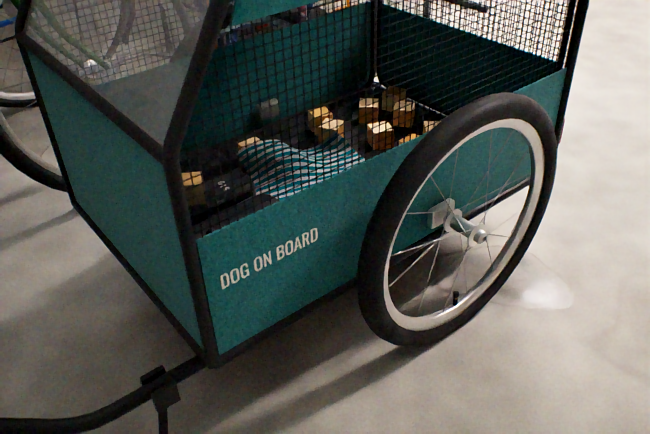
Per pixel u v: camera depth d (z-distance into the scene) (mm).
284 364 1231
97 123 954
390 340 1130
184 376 989
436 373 1199
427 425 1108
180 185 776
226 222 1185
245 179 1303
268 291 984
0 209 1703
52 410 1165
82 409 1164
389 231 967
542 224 1557
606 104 2054
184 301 963
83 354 1273
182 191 783
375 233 970
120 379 1217
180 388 1194
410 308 1341
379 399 1156
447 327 1244
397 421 1117
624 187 1671
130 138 850
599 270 1414
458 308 1262
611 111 2014
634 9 2762
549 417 1111
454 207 1218
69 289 1432
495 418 1114
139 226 1000
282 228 939
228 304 940
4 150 1471
